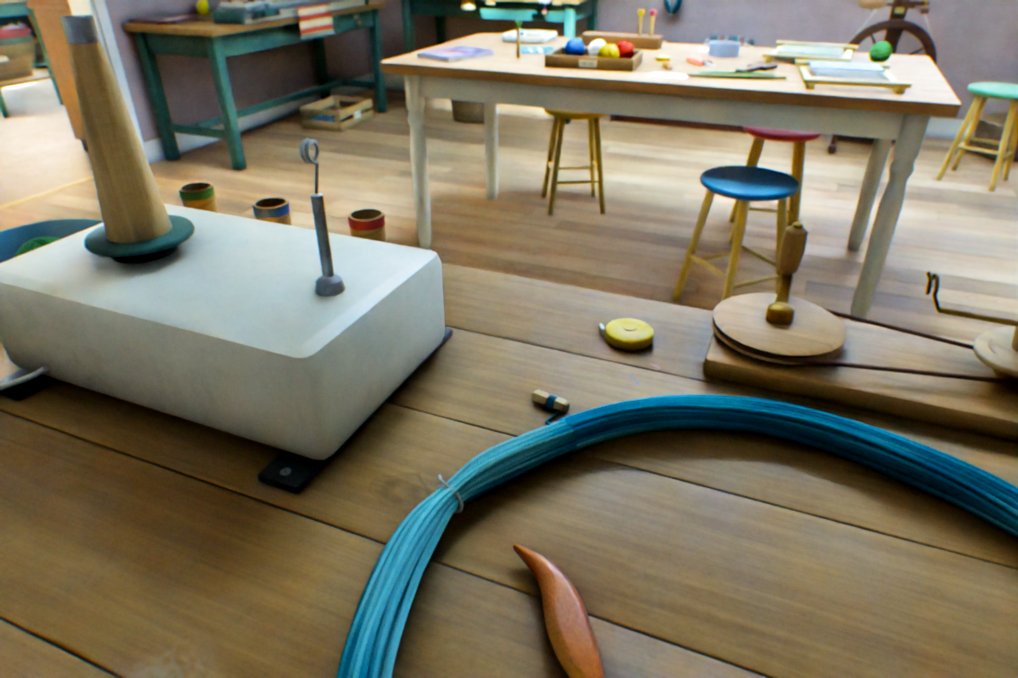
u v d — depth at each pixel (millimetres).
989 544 494
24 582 467
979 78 4112
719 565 478
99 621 441
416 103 2509
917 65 2331
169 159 3936
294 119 4792
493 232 2999
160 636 431
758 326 680
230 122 3637
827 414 578
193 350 544
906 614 443
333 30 4286
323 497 537
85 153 4067
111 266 635
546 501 533
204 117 4191
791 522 513
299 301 574
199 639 429
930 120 4300
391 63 2412
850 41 3951
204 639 429
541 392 638
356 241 685
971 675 407
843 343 677
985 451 582
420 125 2559
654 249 2836
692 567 477
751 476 556
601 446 589
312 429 536
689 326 767
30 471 563
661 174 3701
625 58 2325
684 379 677
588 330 760
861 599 453
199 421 592
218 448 588
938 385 627
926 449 533
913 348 683
